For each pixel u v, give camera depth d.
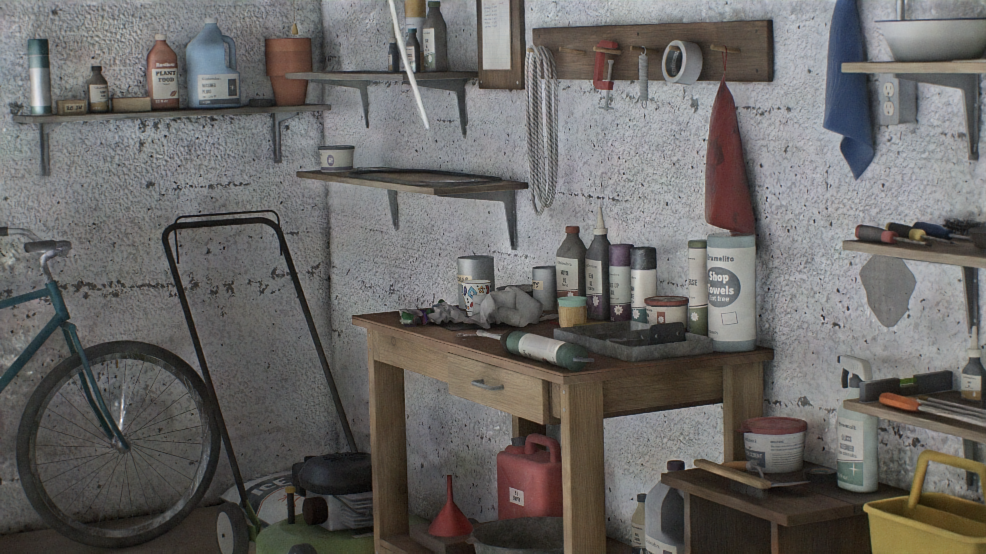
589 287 5.090
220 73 6.429
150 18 6.507
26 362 6.027
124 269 6.551
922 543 3.789
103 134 6.470
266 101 6.478
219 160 6.667
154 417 6.228
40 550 6.233
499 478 5.366
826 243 4.375
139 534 6.282
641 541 4.975
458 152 5.931
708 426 4.850
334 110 6.735
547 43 5.366
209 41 6.419
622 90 5.099
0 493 6.419
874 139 4.194
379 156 6.443
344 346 6.821
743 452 4.566
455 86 5.846
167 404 6.660
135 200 6.543
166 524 6.278
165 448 6.669
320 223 6.864
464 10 5.828
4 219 6.349
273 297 6.803
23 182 6.364
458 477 6.128
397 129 6.294
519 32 5.500
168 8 6.535
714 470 4.246
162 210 6.590
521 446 5.354
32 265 6.404
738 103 4.644
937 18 3.992
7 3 6.284
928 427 3.727
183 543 6.272
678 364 4.423
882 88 4.078
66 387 6.492
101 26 6.434
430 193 5.440
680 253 4.906
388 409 5.289
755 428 4.341
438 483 6.261
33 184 6.379
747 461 4.259
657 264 5.002
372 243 6.558
